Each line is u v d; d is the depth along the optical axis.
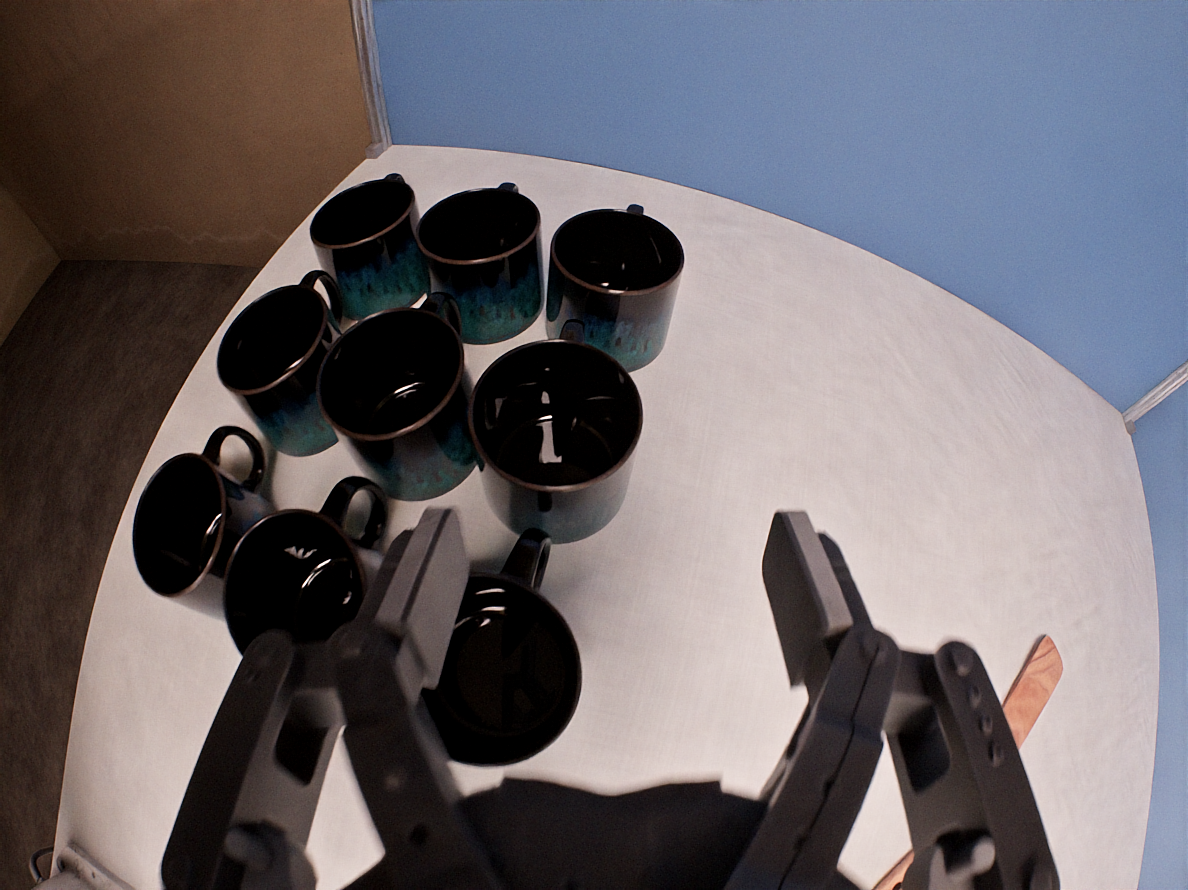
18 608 0.670
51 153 0.680
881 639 0.072
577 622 0.301
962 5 0.187
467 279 0.316
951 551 0.344
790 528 0.103
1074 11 0.124
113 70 0.483
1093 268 0.338
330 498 0.233
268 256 1.287
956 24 0.209
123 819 0.160
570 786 0.057
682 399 0.378
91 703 0.198
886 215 0.447
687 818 0.052
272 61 0.619
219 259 1.327
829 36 0.286
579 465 0.339
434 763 0.055
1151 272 0.276
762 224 0.492
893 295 0.472
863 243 0.494
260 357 0.314
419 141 0.512
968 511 0.363
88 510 0.899
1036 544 0.356
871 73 0.304
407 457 0.268
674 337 0.404
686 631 0.304
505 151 0.514
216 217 1.118
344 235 0.372
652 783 0.058
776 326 0.423
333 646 0.073
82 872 0.112
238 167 0.923
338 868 0.203
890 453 0.378
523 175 0.492
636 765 0.264
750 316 0.425
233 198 1.039
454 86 0.431
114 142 0.729
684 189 0.505
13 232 0.942
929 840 0.051
